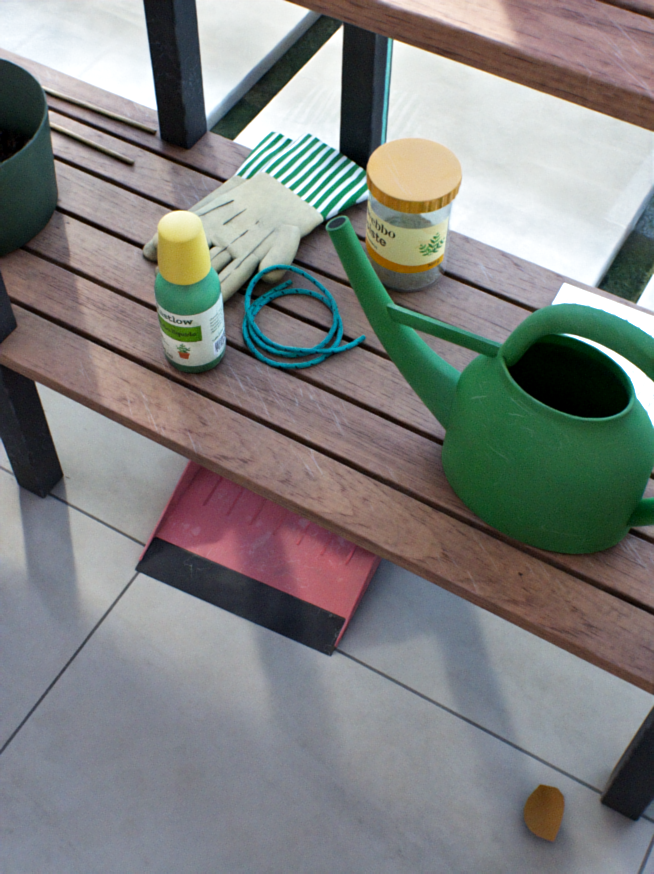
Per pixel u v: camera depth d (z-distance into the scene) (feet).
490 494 3.186
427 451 3.456
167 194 4.103
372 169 3.563
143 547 4.279
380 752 3.825
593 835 3.668
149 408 3.549
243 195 3.997
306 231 3.912
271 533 4.300
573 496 3.014
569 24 1.875
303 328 3.738
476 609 4.132
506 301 3.840
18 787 3.756
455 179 3.538
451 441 3.260
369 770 3.790
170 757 3.814
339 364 3.651
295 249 3.851
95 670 3.994
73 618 4.109
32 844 3.650
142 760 3.808
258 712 3.906
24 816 3.701
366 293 3.166
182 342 3.488
